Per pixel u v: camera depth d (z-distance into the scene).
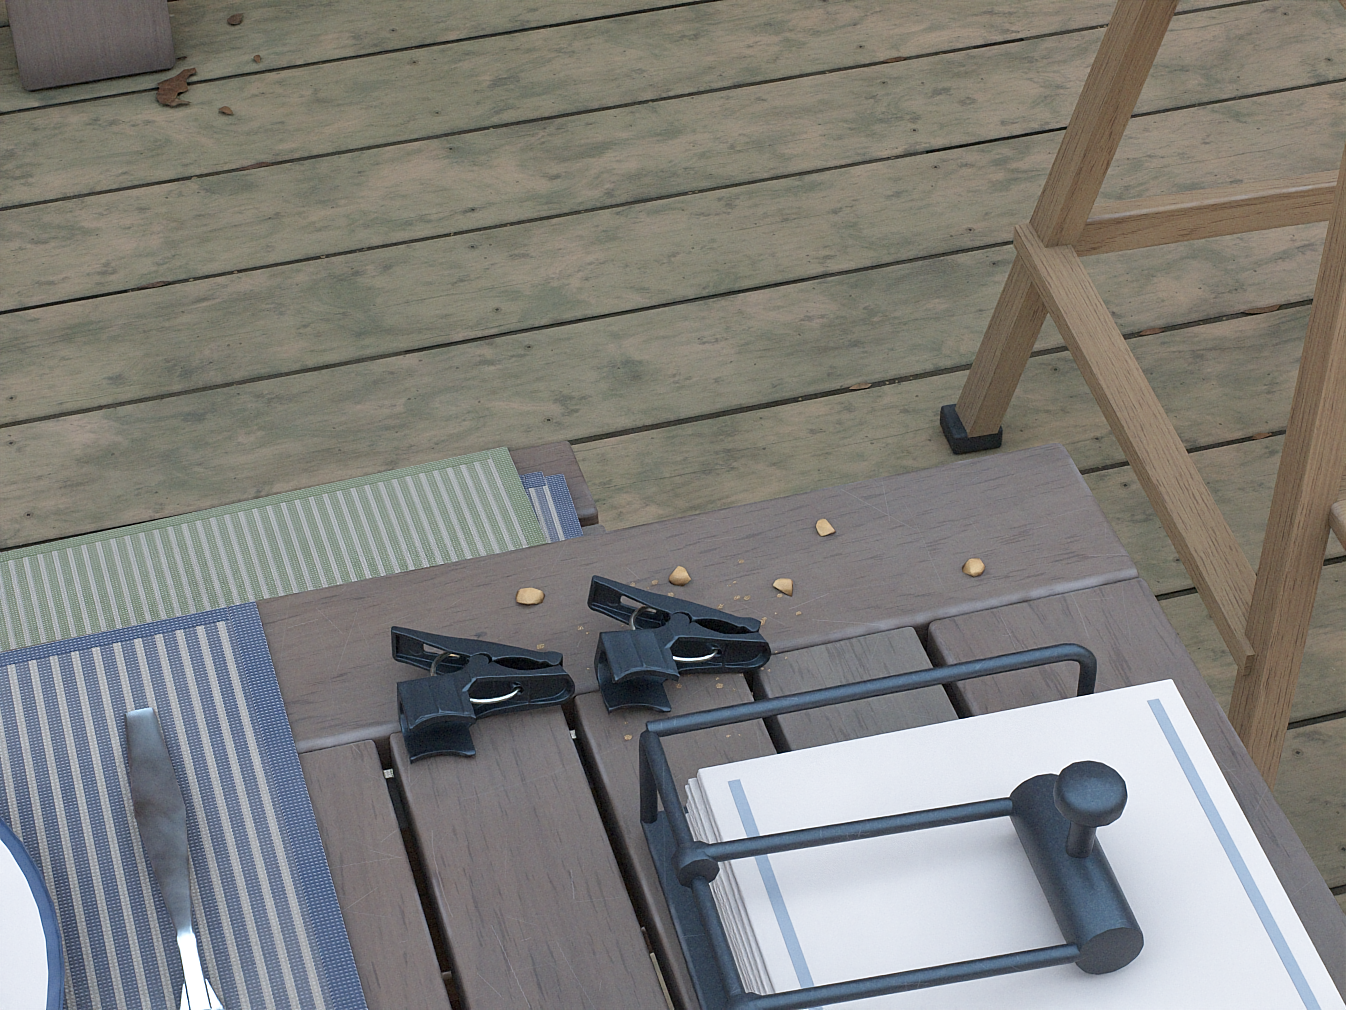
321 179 2.496
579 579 1.044
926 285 2.379
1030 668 1.009
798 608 1.032
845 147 2.529
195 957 0.897
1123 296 2.367
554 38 2.661
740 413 2.258
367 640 1.021
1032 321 2.105
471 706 0.971
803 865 0.892
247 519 1.486
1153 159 2.513
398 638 1.002
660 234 2.433
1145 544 2.142
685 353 2.313
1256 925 0.873
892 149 2.526
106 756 0.976
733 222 2.446
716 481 2.198
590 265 2.401
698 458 2.218
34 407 2.266
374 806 0.963
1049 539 1.059
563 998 0.901
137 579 1.452
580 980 0.907
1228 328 2.336
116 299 2.369
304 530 1.479
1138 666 1.010
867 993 0.832
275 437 2.237
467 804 0.962
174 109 2.576
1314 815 1.940
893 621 1.028
